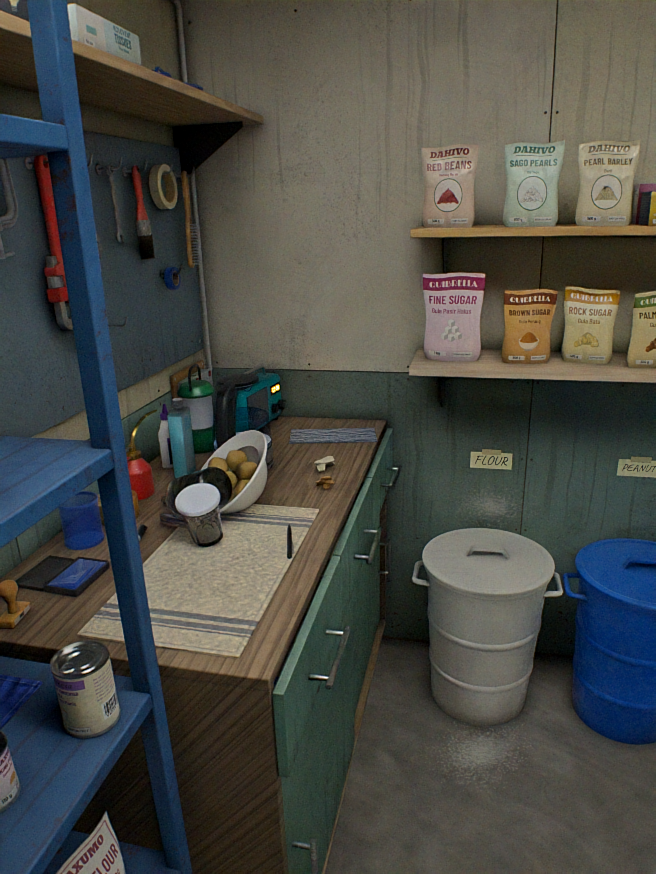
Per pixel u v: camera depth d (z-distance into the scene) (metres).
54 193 0.678
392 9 1.685
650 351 1.642
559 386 1.924
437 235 1.603
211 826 1.075
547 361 1.763
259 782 1.011
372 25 1.709
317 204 1.904
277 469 1.707
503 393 1.970
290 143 1.862
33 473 0.705
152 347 1.743
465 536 2.049
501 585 1.778
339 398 2.096
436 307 1.763
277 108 1.837
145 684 0.893
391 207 1.860
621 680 1.787
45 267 1.249
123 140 1.541
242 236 1.987
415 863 1.536
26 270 1.233
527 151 1.532
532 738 1.899
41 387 1.298
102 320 0.736
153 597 1.140
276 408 2.034
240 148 1.898
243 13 1.770
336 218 1.906
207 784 1.041
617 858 1.521
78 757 0.790
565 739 1.889
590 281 1.806
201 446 1.826
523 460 2.027
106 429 0.764
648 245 1.740
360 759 1.850
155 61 1.696
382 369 2.031
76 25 0.997
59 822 0.701
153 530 1.394
